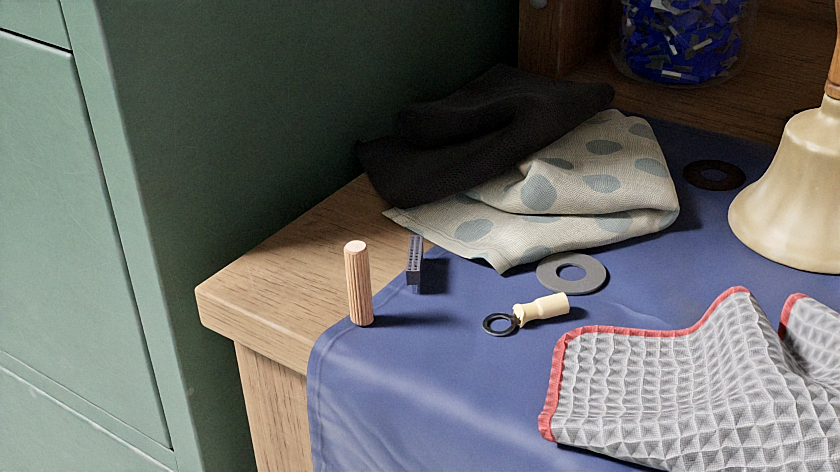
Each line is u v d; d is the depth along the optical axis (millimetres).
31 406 670
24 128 490
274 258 481
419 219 502
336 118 559
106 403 593
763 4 716
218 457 565
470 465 386
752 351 361
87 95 441
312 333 432
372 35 563
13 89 478
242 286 463
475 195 504
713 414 340
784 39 676
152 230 469
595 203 471
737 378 355
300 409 482
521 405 385
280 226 547
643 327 424
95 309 540
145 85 439
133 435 594
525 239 460
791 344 400
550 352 414
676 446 339
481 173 501
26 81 467
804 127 450
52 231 526
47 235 532
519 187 475
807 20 701
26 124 487
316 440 444
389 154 559
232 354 547
